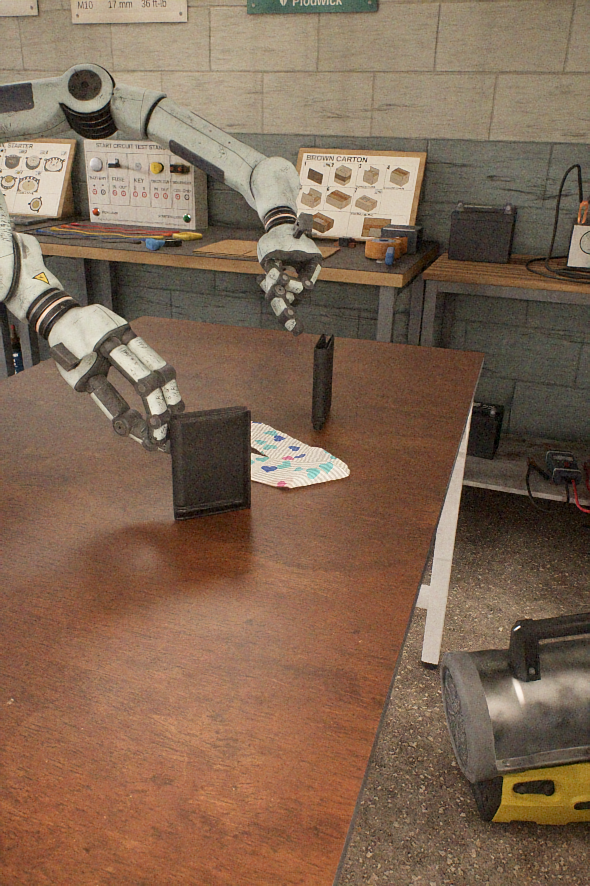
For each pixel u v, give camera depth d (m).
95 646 0.651
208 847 0.474
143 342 0.854
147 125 1.269
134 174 2.730
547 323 2.564
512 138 2.382
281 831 0.486
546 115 2.326
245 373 1.371
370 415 1.188
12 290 0.858
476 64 2.337
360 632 0.678
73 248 2.338
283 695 0.601
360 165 2.527
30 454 1.019
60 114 1.263
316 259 1.221
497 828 1.417
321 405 1.108
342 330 2.826
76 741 0.551
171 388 0.854
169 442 0.865
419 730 1.642
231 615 0.697
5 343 2.639
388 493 0.937
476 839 1.394
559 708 1.306
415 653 1.882
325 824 0.491
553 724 1.301
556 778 1.362
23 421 1.128
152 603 0.711
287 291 1.203
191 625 0.682
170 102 1.264
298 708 0.588
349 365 1.433
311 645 0.660
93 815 0.493
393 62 2.415
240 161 1.254
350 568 0.776
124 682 0.610
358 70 2.459
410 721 1.666
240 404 1.220
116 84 1.262
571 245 2.237
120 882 0.450
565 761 1.289
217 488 0.858
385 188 2.493
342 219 2.526
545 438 2.721
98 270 3.088
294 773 0.529
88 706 0.585
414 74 2.407
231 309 2.950
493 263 2.324
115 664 0.630
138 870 0.458
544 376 2.636
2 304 2.593
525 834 1.406
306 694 0.603
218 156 1.253
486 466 2.468
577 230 2.215
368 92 2.475
